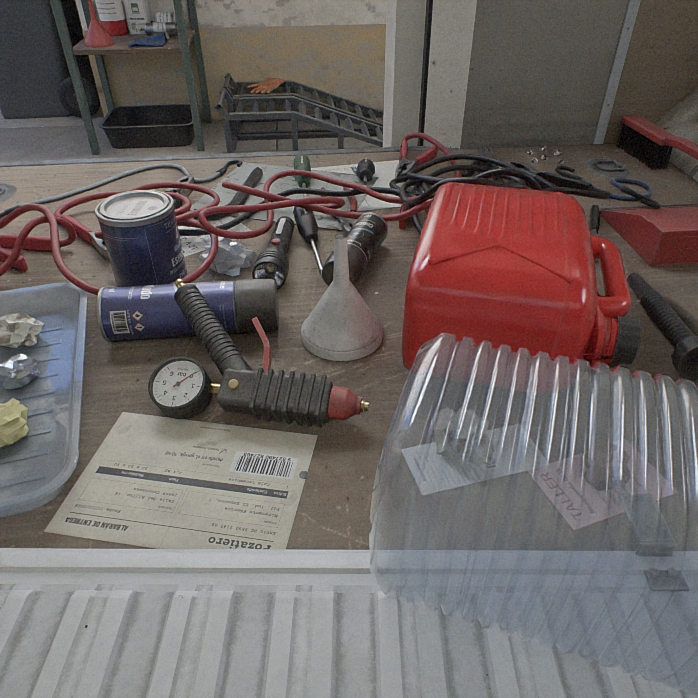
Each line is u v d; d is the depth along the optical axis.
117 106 2.898
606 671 0.387
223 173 1.129
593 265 0.602
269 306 0.690
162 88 2.868
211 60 2.813
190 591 0.434
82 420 0.612
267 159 1.194
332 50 2.837
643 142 1.161
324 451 0.578
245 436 0.593
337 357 0.684
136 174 1.135
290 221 0.916
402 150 1.168
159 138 2.650
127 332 0.688
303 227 0.906
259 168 1.109
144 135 2.633
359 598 0.432
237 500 0.531
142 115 2.852
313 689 0.378
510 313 0.556
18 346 0.697
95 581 0.444
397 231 0.944
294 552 0.462
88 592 0.432
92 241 0.903
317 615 0.416
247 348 0.707
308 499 0.533
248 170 1.144
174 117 2.870
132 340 0.720
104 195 0.997
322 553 0.460
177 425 0.605
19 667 0.395
